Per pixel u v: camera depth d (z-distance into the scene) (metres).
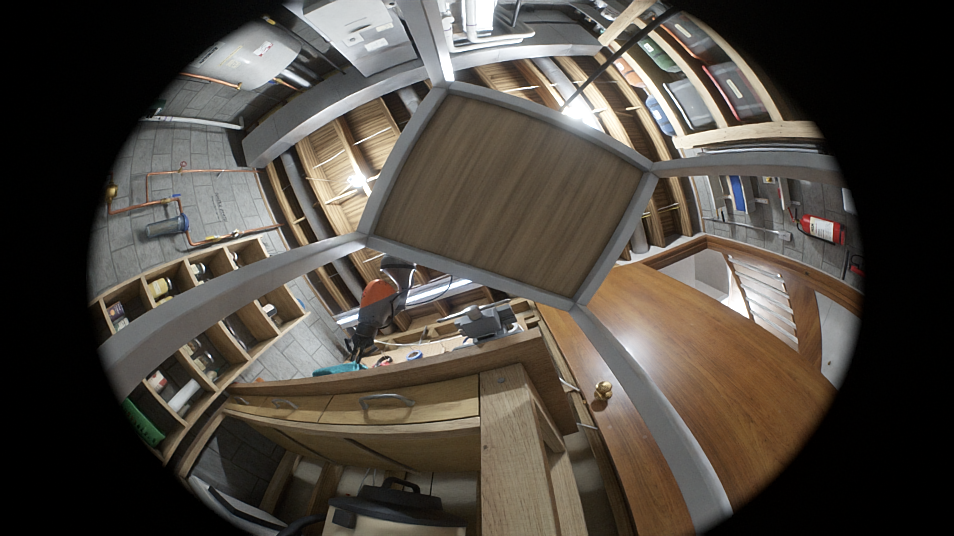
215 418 0.437
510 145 0.320
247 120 1.037
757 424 0.188
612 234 0.376
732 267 1.363
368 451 0.472
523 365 0.467
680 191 1.499
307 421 0.419
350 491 0.553
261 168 1.478
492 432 0.303
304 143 1.430
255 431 0.672
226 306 0.107
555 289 0.419
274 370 1.108
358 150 1.576
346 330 2.070
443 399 0.420
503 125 0.305
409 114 1.371
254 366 0.973
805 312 0.500
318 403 0.498
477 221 0.371
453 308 2.188
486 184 0.347
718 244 1.373
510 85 1.368
